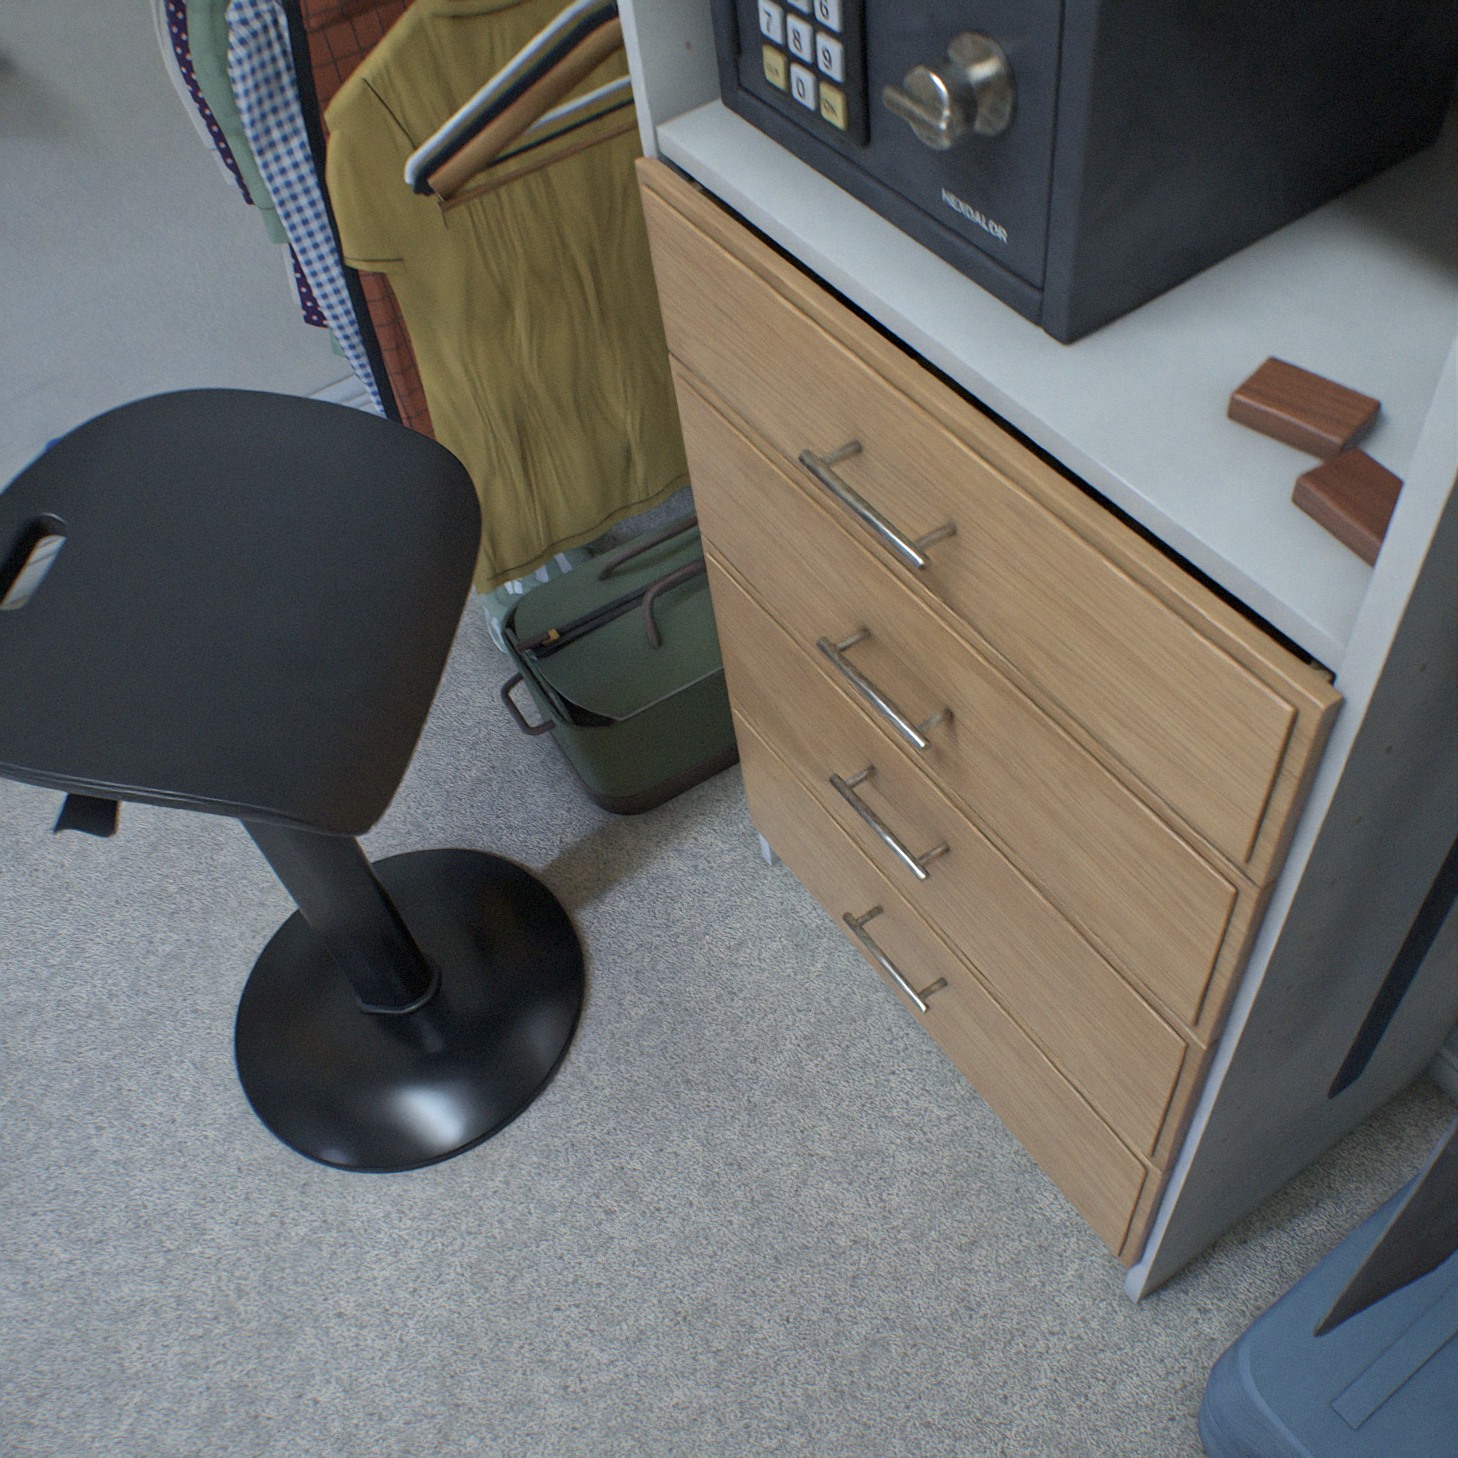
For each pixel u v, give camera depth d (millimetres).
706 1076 1586
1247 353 786
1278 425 733
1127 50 681
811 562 1091
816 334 895
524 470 1711
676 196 977
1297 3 728
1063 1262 1428
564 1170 1538
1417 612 619
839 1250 1458
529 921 1697
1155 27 682
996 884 1103
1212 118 748
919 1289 1427
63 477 1172
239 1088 1637
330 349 2214
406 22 1307
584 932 1714
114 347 2022
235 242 2024
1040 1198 1469
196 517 1165
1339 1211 1431
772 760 1445
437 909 1706
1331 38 761
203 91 1629
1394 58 804
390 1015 1621
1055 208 748
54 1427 1432
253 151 1588
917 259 868
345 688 1091
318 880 1408
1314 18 743
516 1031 1609
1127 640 769
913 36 780
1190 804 800
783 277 907
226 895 1800
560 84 1171
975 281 843
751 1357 1404
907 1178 1495
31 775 984
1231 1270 1407
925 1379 1376
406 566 1171
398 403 1696
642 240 1601
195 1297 1496
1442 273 810
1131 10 666
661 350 1719
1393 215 847
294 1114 1585
